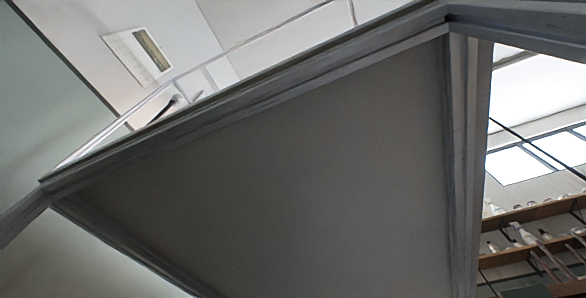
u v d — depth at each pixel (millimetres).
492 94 2791
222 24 2267
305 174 587
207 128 451
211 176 581
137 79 1114
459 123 461
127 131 964
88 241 695
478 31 302
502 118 2993
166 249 765
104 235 642
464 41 378
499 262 1982
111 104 936
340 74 397
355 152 550
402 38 375
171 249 766
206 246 761
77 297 624
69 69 818
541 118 3003
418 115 497
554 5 209
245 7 2189
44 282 572
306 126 505
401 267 879
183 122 441
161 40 1421
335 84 451
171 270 790
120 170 506
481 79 431
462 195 601
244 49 2410
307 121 497
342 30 2334
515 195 2411
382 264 861
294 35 2347
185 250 771
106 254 730
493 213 2262
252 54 2442
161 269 757
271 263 834
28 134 644
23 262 549
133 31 1201
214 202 638
